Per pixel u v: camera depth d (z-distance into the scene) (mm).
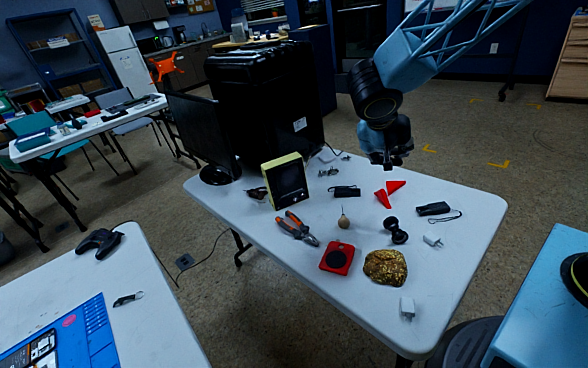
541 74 3066
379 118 484
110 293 832
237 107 1153
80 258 993
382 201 957
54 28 4600
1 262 2016
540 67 3042
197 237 1913
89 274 916
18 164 3327
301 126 1180
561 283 467
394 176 1081
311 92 1160
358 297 686
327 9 4490
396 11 3781
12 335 765
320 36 2953
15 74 4437
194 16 6119
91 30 4945
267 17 5587
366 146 597
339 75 4872
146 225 2133
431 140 2468
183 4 5606
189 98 1091
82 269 942
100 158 3524
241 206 1089
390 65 399
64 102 3176
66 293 863
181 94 1142
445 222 839
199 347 652
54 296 861
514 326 425
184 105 1169
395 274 691
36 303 849
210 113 1013
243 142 1276
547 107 2619
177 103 1221
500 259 1374
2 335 771
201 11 6175
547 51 2937
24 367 671
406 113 3050
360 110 454
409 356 581
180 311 742
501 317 878
